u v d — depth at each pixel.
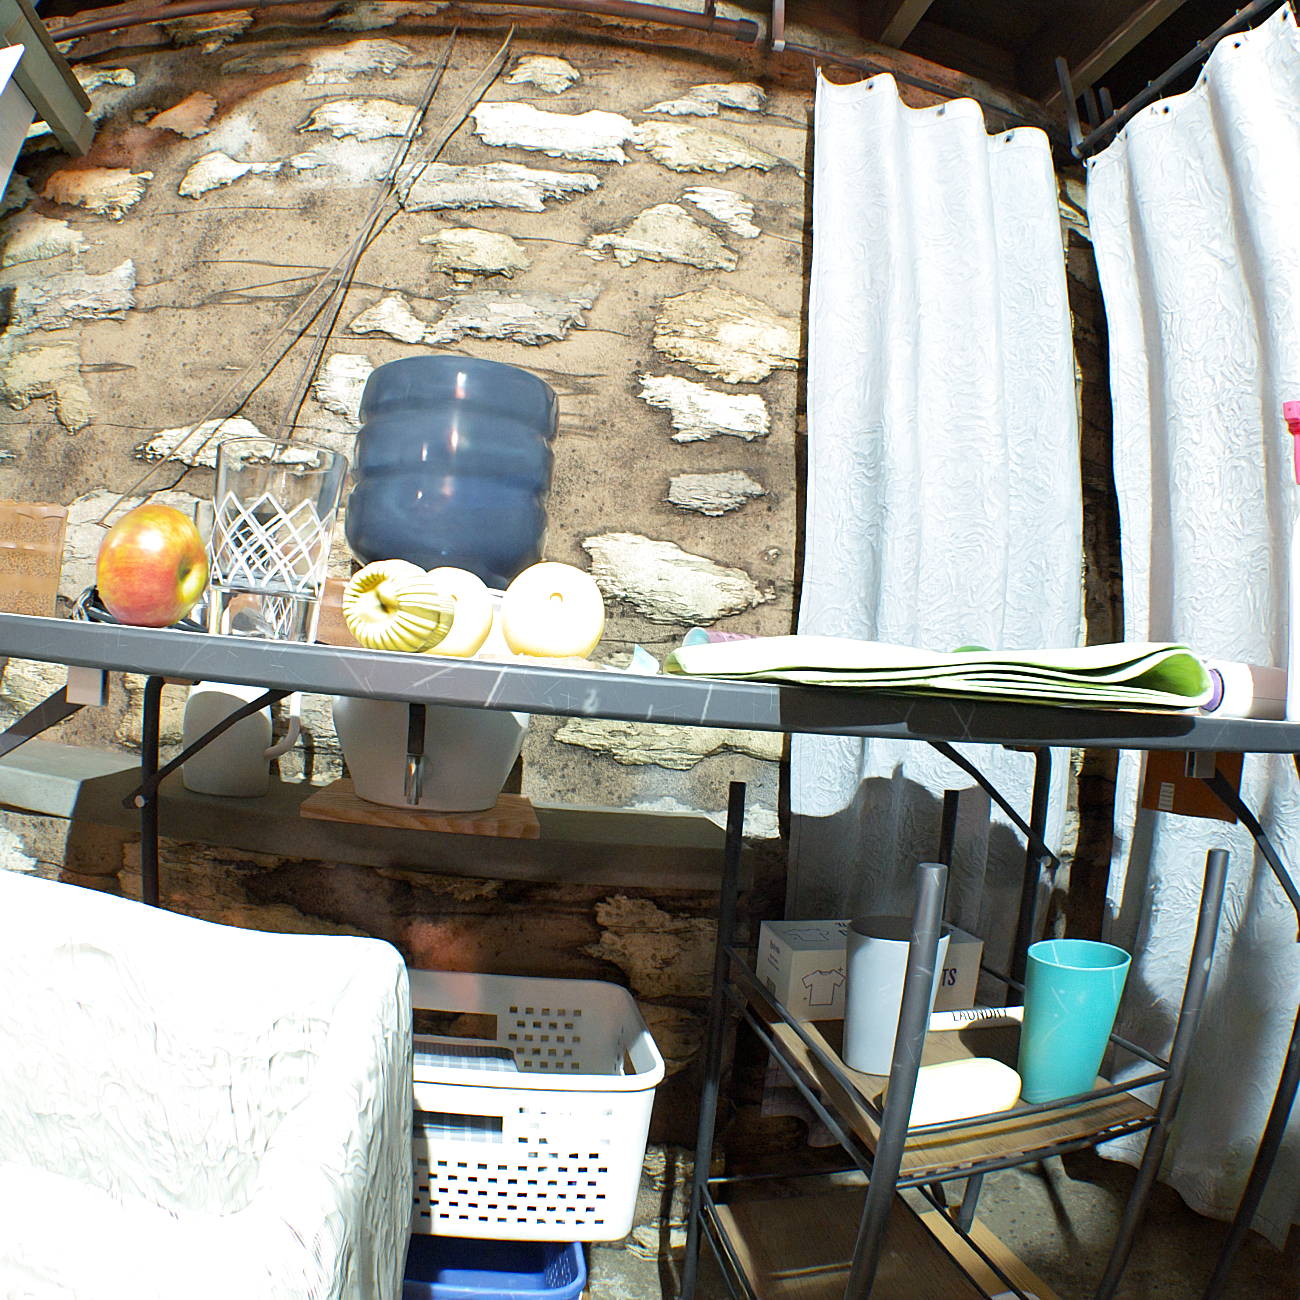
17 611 0.407
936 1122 0.418
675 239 1.356
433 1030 0.982
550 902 1.012
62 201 1.148
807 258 1.415
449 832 0.980
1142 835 1.211
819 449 1.316
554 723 1.319
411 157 1.297
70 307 1.161
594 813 1.240
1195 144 1.015
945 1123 0.416
